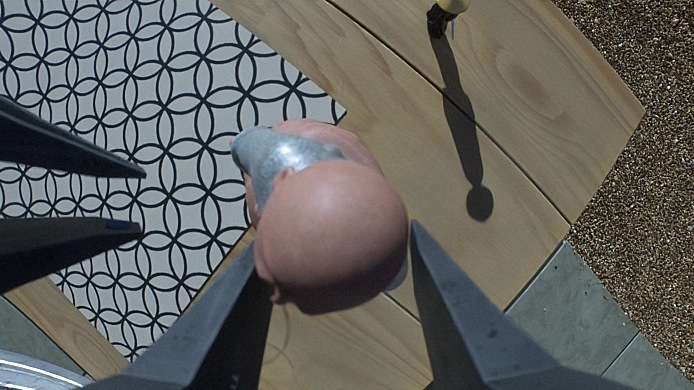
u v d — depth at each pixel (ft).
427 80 1.013
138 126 1.017
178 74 0.999
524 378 0.177
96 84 1.004
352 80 1.000
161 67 0.997
